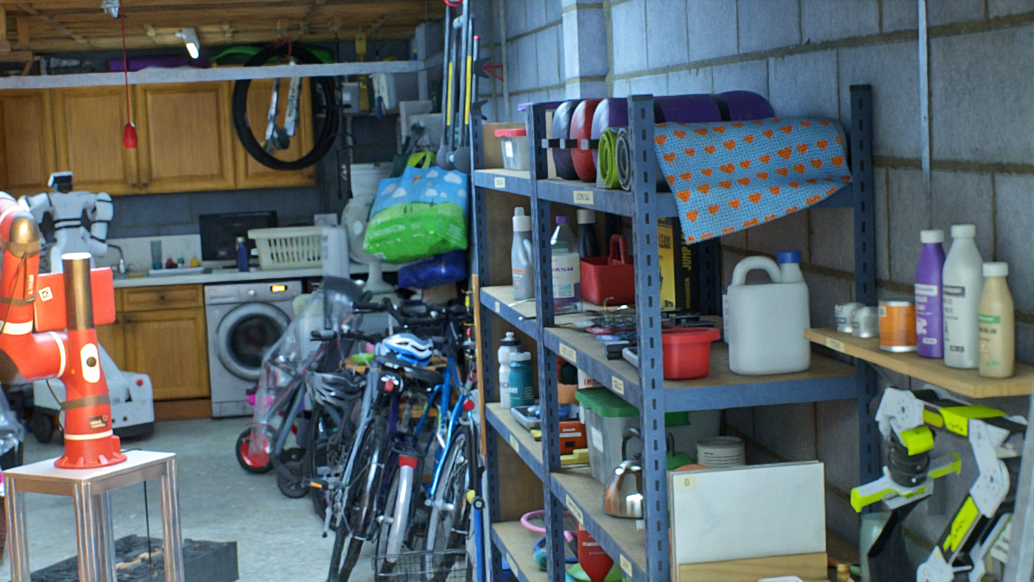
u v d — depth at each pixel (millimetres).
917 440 2647
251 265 11145
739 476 3112
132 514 8191
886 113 3139
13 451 8980
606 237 5405
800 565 3131
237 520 7965
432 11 8873
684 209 3160
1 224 4784
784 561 3126
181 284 10693
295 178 11022
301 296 9672
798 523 3138
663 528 3213
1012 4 2606
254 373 10763
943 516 2990
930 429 2687
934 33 2903
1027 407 2640
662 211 3161
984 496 2442
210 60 10885
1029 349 2621
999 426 2416
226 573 6823
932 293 2714
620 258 4936
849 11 3294
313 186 11362
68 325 4977
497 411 5207
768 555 3135
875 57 3176
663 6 4693
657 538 3213
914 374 2661
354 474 6923
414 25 10057
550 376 4278
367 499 6278
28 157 10748
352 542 6273
